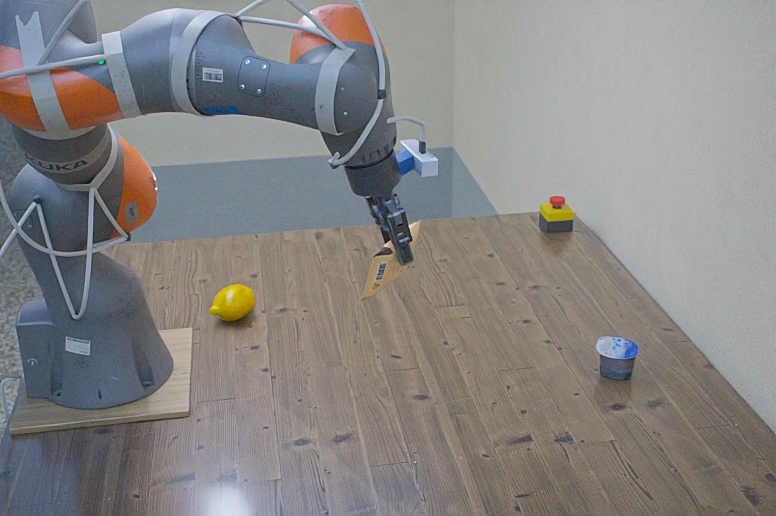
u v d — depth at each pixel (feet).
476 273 7.156
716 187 5.957
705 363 5.947
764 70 5.294
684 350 6.094
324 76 3.829
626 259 7.532
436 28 13.015
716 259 6.034
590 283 6.976
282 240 7.766
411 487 4.899
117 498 4.856
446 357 6.061
